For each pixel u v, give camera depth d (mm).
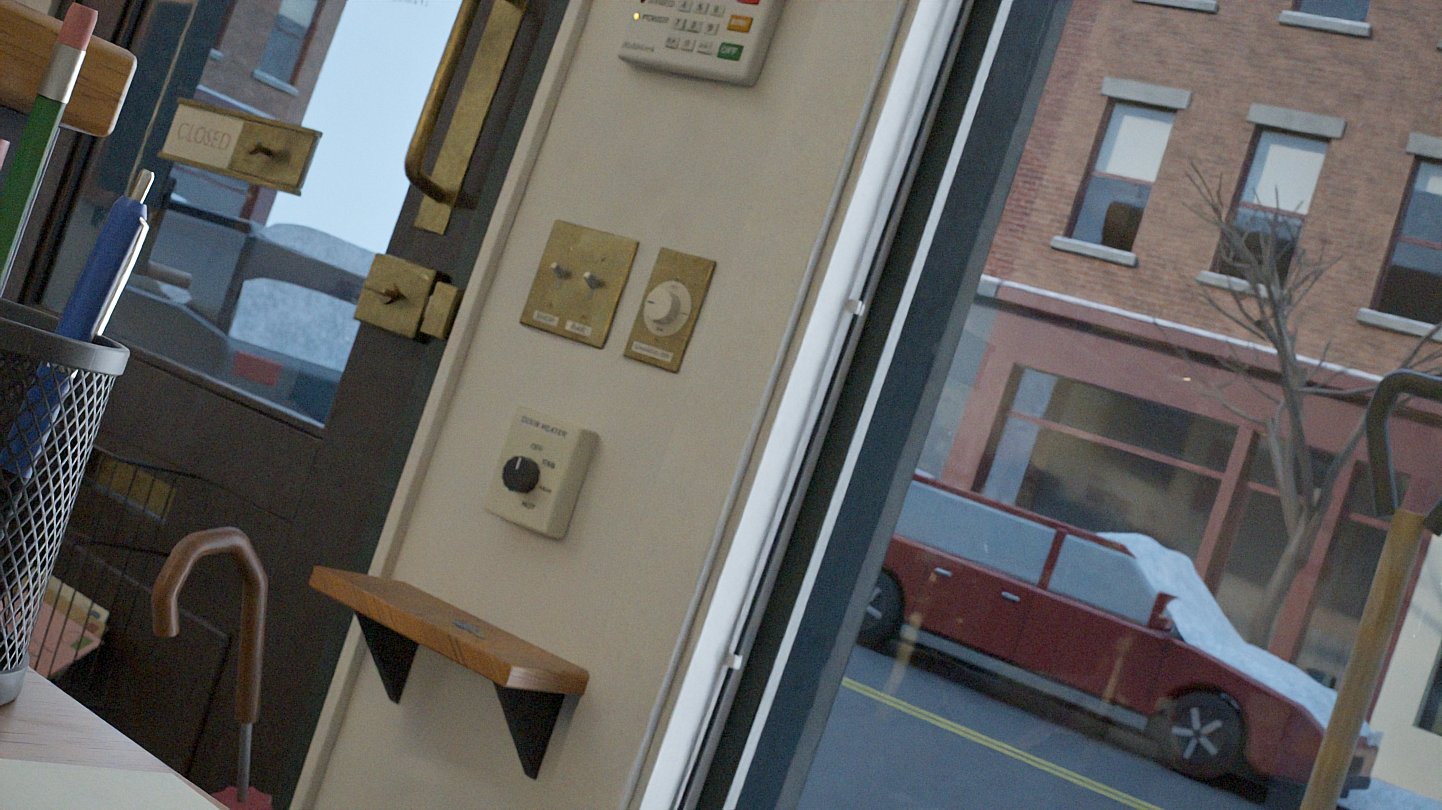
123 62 489
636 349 1616
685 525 1529
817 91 1548
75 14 376
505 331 1724
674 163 1646
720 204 1604
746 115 1609
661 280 1617
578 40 1753
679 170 1640
